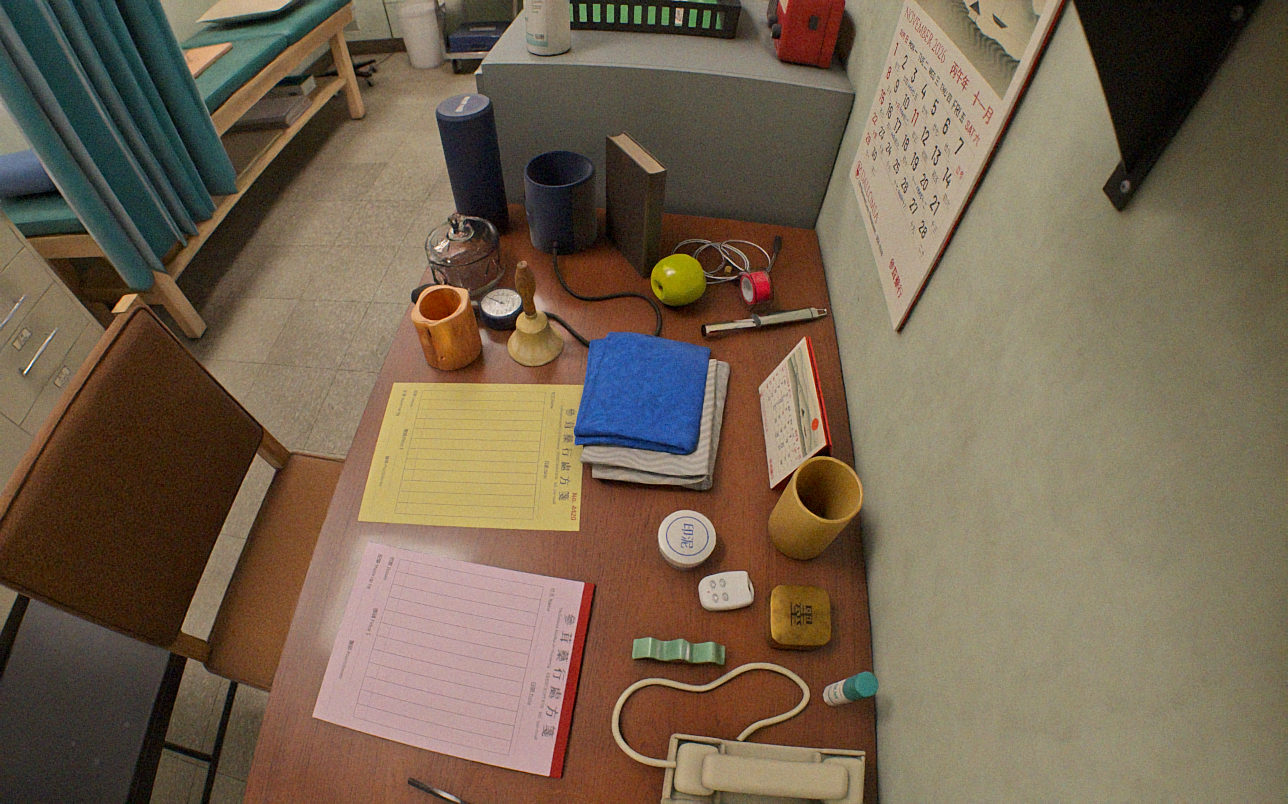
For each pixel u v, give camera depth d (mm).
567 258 934
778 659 591
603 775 518
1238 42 180
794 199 984
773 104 834
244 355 1739
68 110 951
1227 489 201
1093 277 309
